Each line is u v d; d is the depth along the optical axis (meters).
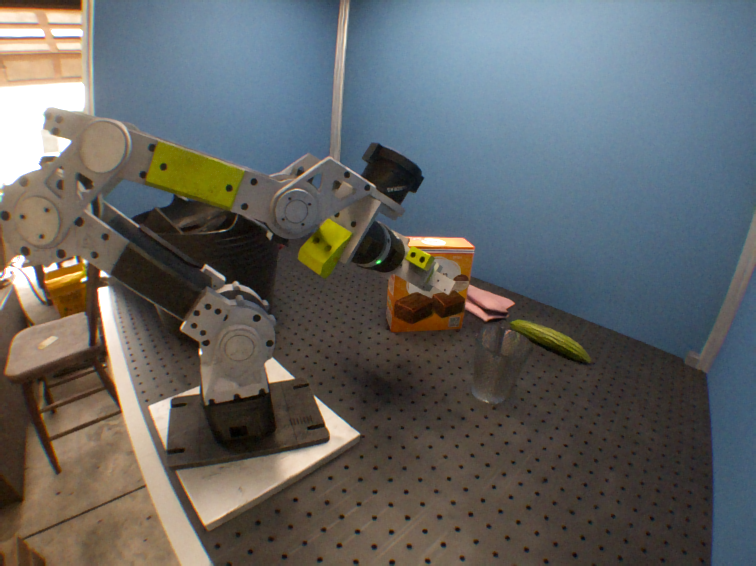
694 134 0.511
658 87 0.533
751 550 0.180
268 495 0.328
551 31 0.647
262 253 0.595
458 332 0.710
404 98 1.001
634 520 0.298
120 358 0.514
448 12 0.806
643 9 0.492
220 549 0.261
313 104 1.134
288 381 0.491
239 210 0.292
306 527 0.303
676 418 0.453
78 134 0.190
